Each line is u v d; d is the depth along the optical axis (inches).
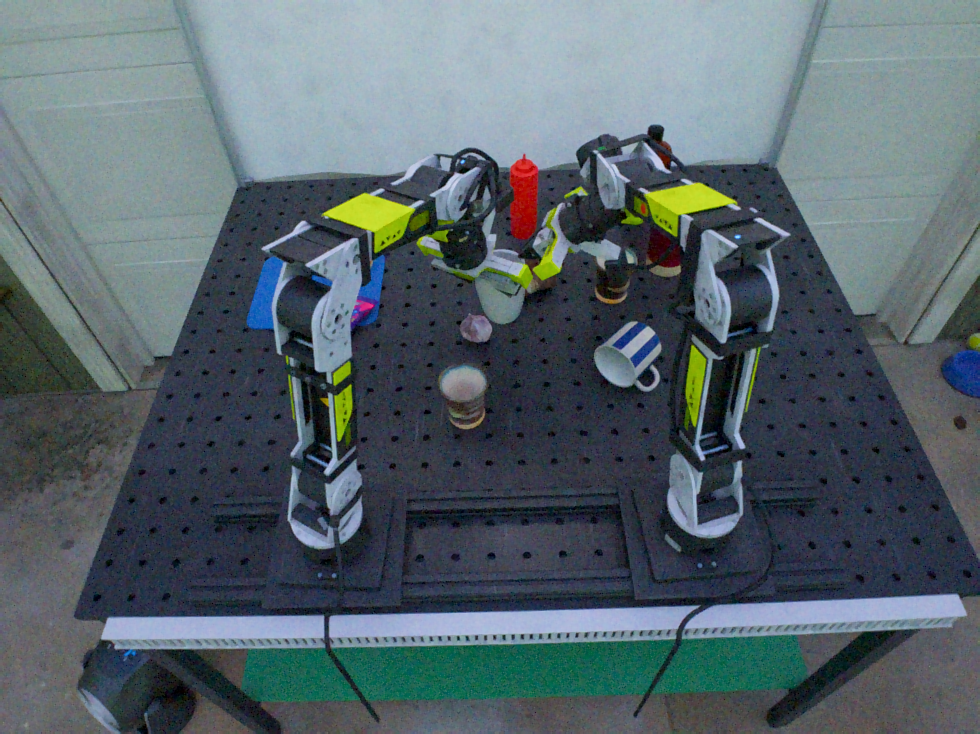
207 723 63.93
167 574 37.35
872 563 36.21
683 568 34.45
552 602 35.58
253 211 59.52
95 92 65.28
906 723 61.44
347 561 35.08
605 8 51.61
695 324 27.49
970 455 80.23
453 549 37.78
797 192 78.50
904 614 34.42
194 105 66.83
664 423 42.89
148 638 35.12
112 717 58.19
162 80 64.80
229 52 53.67
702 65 54.77
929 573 35.93
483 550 37.68
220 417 44.79
